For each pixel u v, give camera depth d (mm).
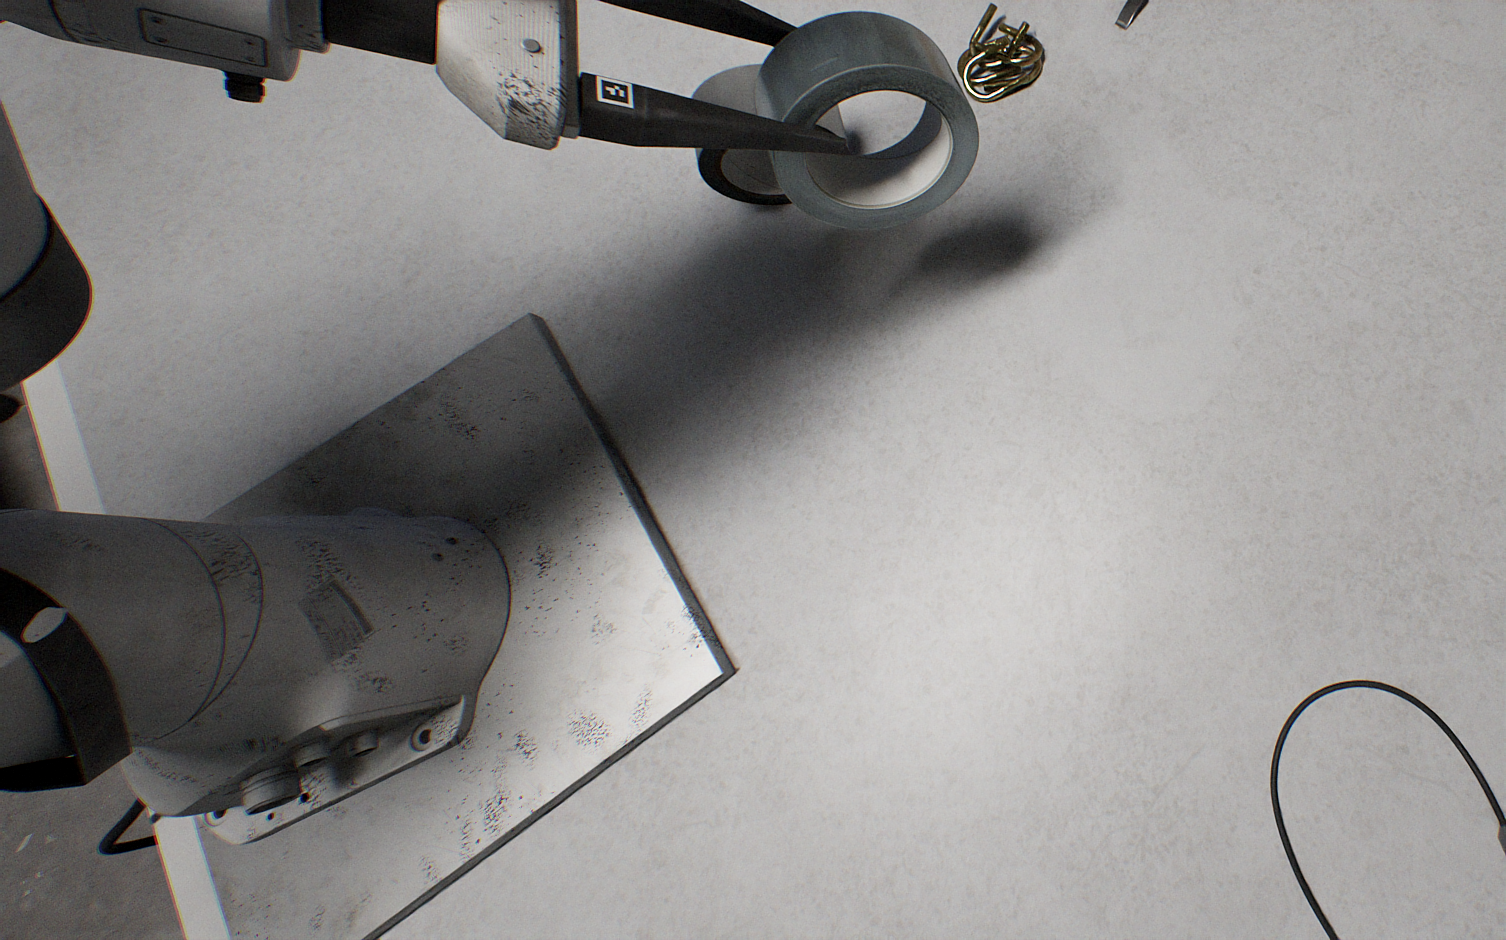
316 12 264
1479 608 515
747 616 536
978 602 532
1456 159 615
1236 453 554
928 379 581
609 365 597
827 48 379
